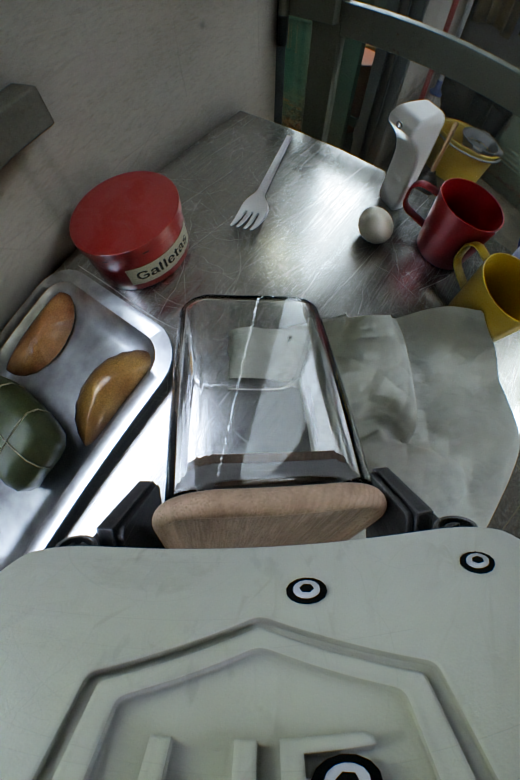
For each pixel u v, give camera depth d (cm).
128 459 31.8
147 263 32.7
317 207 39.5
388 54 89.2
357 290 36.2
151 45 26.4
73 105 25.4
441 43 28.5
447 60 30.3
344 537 11.8
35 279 36.8
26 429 27.2
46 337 32.8
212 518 8.0
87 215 31.1
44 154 26.9
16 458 26.5
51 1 15.0
